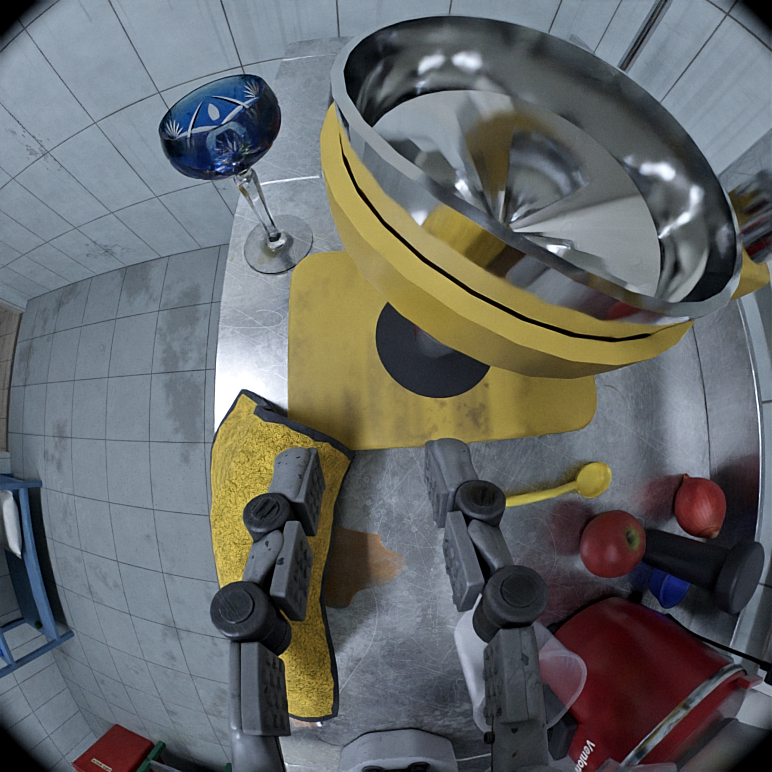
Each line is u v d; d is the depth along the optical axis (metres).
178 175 0.778
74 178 0.593
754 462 0.213
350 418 0.257
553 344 0.061
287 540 0.063
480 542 0.060
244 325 0.298
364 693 0.237
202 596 0.989
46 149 0.423
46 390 1.090
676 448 0.292
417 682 0.241
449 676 0.243
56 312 1.163
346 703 0.233
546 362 0.066
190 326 1.174
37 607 0.742
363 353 0.266
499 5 0.338
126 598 0.950
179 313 1.182
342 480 0.250
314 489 0.083
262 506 0.070
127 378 1.126
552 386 0.267
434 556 0.268
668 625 0.167
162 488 1.059
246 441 0.186
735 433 0.248
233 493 0.174
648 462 0.288
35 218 0.653
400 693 0.238
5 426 1.031
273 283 0.306
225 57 0.428
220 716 0.858
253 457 0.181
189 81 0.461
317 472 0.088
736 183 0.061
